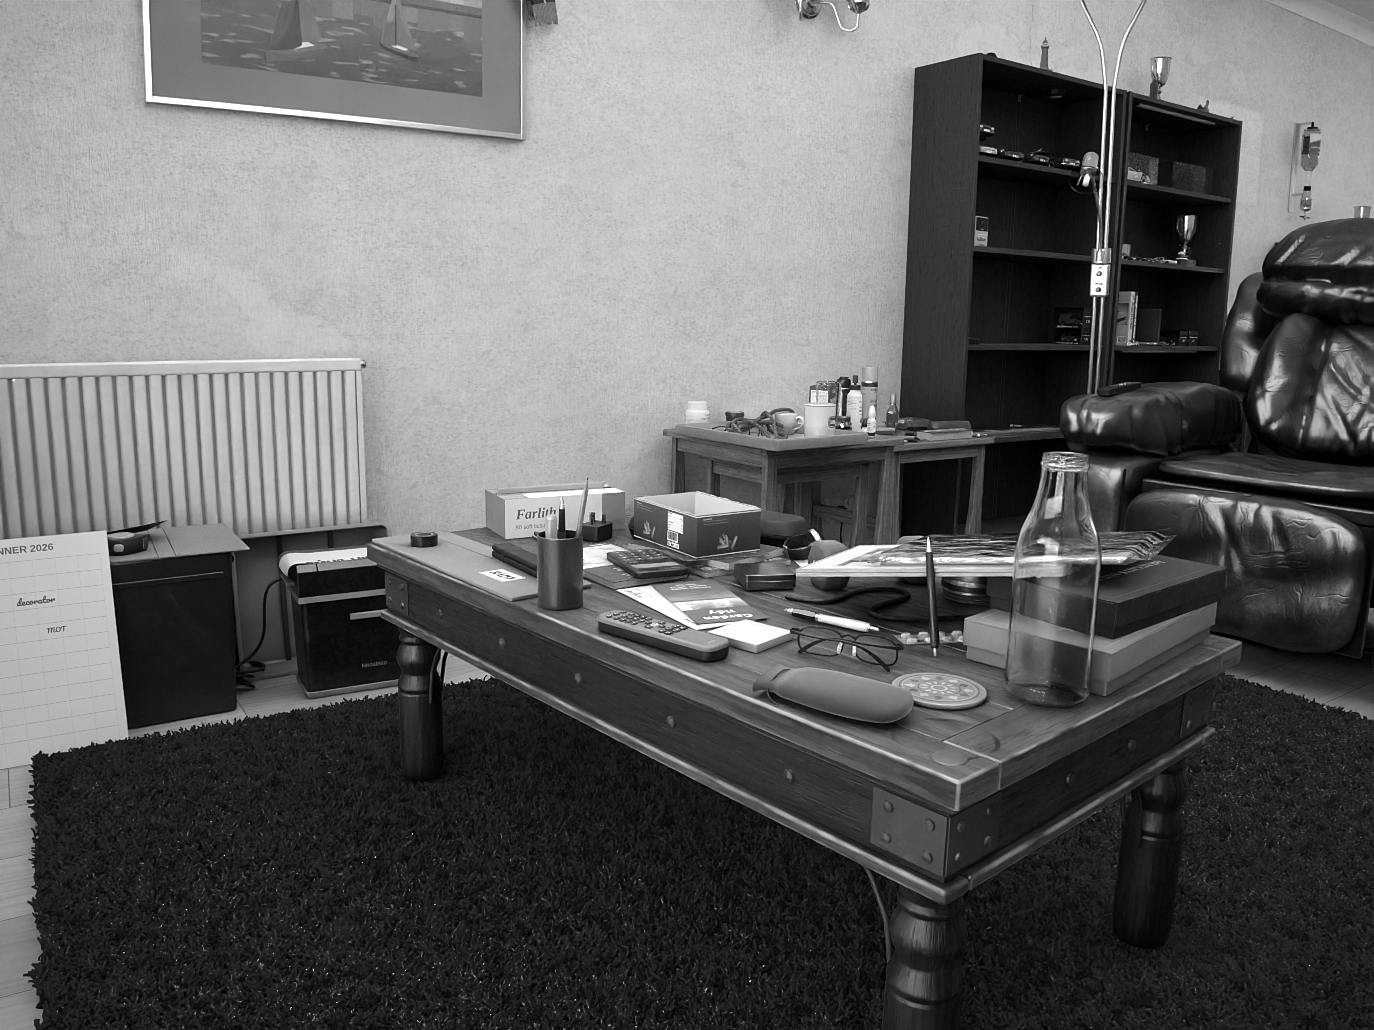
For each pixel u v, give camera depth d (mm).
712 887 1460
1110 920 1413
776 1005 1204
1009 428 3845
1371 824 1653
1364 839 1591
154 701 2051
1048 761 988
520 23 2629
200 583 2058
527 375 2816
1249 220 4736
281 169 2381
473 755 1903
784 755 1082
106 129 2167
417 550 1697
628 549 1723
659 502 1780
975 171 3263
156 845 1532
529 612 1391
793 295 3285
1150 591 1165
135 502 2237
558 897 1436
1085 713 1047
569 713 1368
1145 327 4147
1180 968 1288
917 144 3445
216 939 1302
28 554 1876
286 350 2453
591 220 2850
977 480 3275
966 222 3305
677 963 1287
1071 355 3917
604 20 2775
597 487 1968
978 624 1193
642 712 1262
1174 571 1261
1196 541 2486
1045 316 3971
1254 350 3118
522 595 1437
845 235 3367
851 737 980
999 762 931
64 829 1576
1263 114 4677
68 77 2110
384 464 2632
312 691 2228
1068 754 1042
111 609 1949
